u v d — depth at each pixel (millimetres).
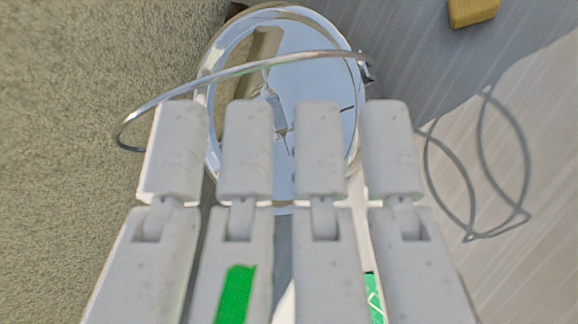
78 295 373
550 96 172
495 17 182
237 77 189
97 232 346
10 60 204
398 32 211
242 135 74
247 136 73
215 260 57
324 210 68
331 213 67
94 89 259
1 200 244
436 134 206
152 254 58
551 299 183
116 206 349
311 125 75
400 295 54
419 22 204
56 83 233
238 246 59
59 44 222
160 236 64
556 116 172
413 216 66
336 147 73
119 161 320
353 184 242
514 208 187
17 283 295
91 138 280
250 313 51
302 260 58
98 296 53
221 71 91
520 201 185
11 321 312
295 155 74
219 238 60
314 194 68
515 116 182
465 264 205
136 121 311
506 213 190
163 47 293
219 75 91
